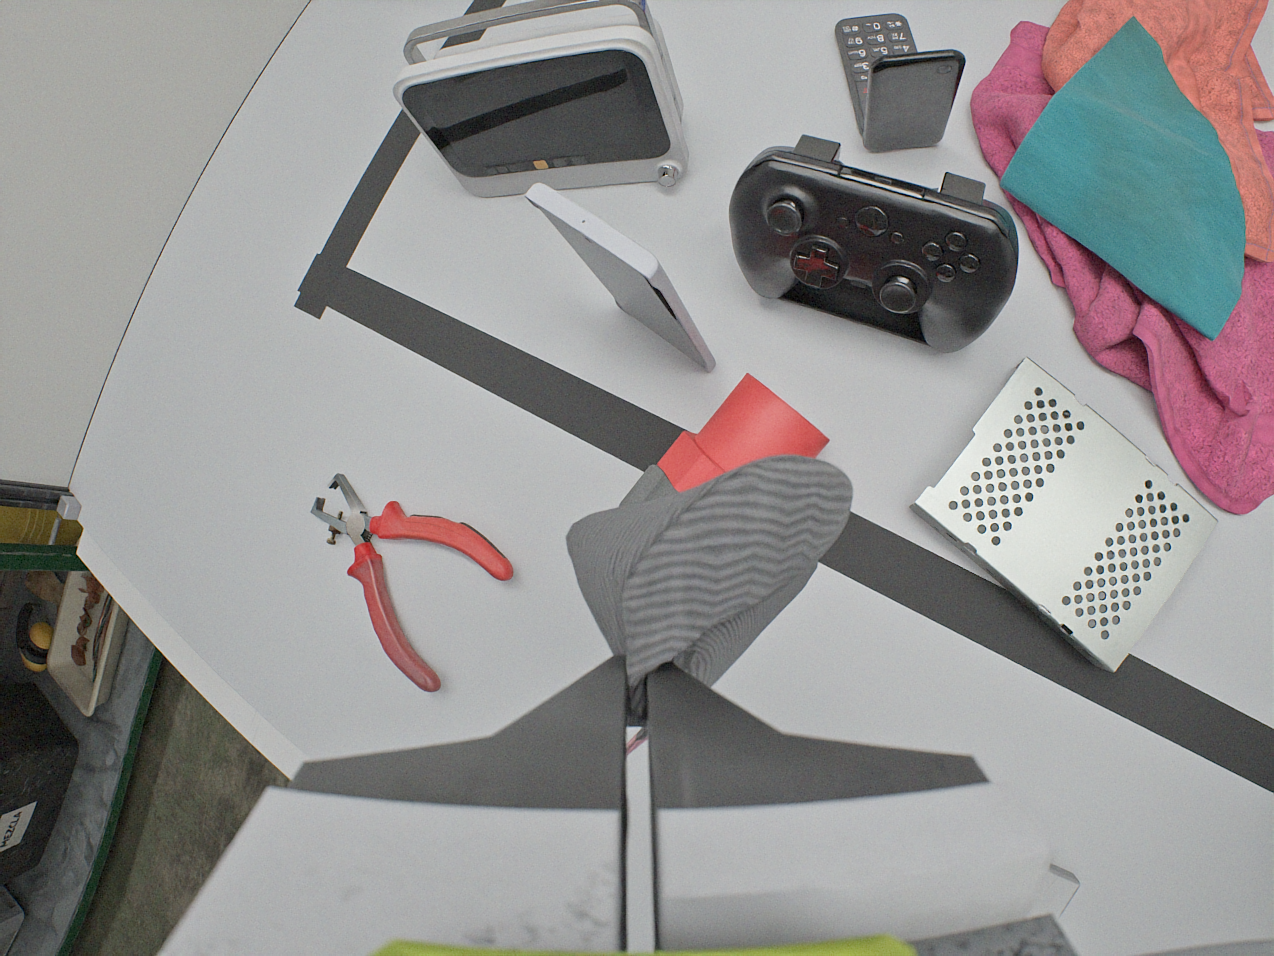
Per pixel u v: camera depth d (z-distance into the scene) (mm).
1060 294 378
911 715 369
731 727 87
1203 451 336
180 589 511
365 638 459
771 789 70
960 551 375
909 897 54
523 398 452
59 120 429
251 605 488
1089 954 318
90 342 543
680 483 352
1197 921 306
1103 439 337
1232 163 317
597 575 137
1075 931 323
